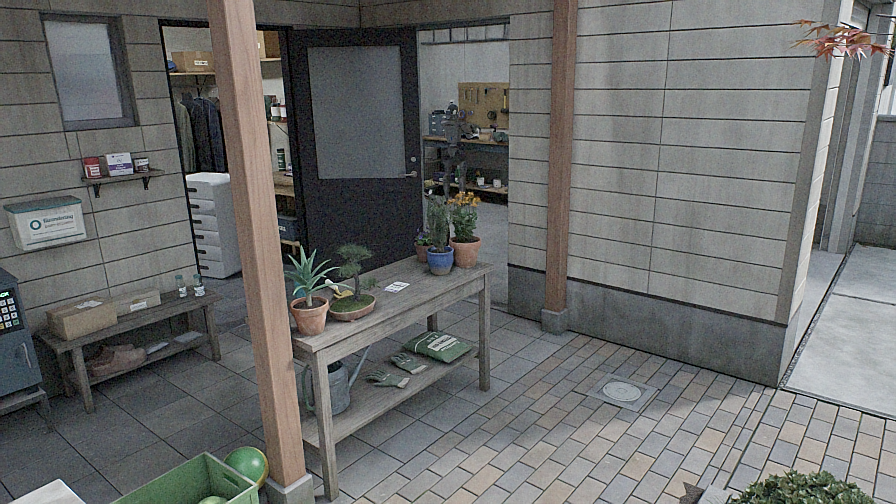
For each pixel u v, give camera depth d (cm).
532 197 395.0
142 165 337.7
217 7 180.2
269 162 199.5
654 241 348.4
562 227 375.5
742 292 323.8
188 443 287.0
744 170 307.9
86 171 318.2
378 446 282.4
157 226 360.3
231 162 196.8
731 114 305.3
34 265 312.6
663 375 341.5
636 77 331.5
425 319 425.1
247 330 412.7
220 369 358.6
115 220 340.4
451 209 762.0
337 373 262.5
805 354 362.8
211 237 505.5
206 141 575.0
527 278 414.3
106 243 338.8
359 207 443.2
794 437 282.3
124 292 351.4
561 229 374.9
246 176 193.7
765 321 319.5
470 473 262.5
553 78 352.2
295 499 233.3
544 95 370.7
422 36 836.5
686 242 336.5
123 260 347.8
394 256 454.0
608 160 354.3
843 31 167.1
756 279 317.5
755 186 306.5
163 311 339.5
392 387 287.6
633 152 343.3
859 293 457.4
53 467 271.1
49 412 296.0
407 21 425.6
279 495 231.0
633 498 244.4
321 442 238.6
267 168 199.3
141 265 356.5
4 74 288.6
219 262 510.3
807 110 283.5
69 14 308.9
